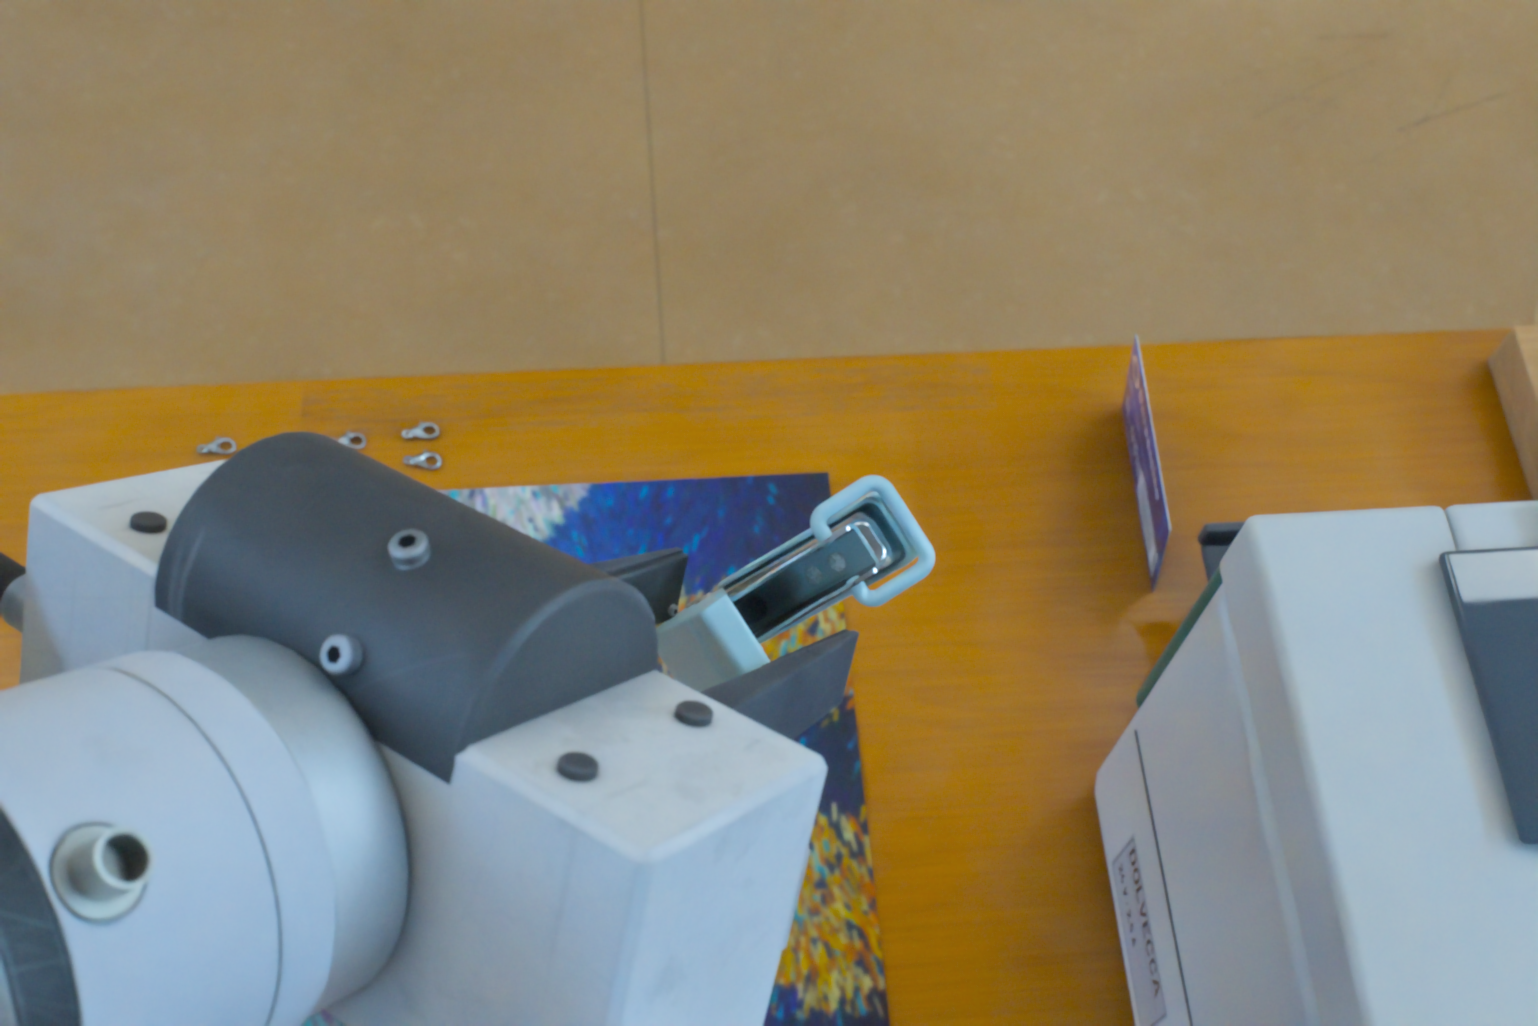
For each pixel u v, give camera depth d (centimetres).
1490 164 197.0
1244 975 46.8
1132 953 57.5
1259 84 201.1
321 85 194.9
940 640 65.8
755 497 68.2
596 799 24.1
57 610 29.8
